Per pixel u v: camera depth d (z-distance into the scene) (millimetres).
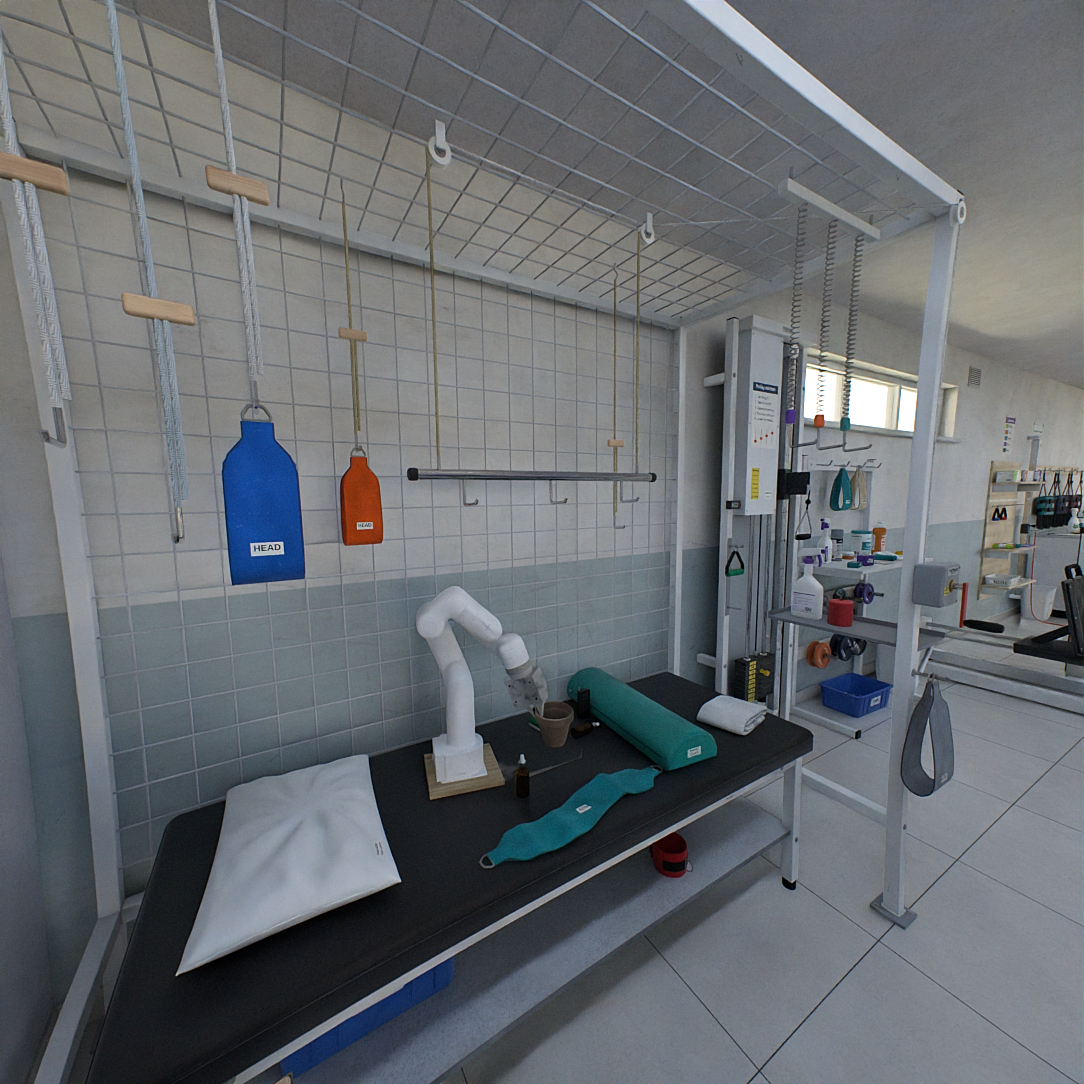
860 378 3254
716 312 1884
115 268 1145
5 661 1073
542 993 1066
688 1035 1177
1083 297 2898
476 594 1726
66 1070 890
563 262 1795
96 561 1169
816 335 2330
